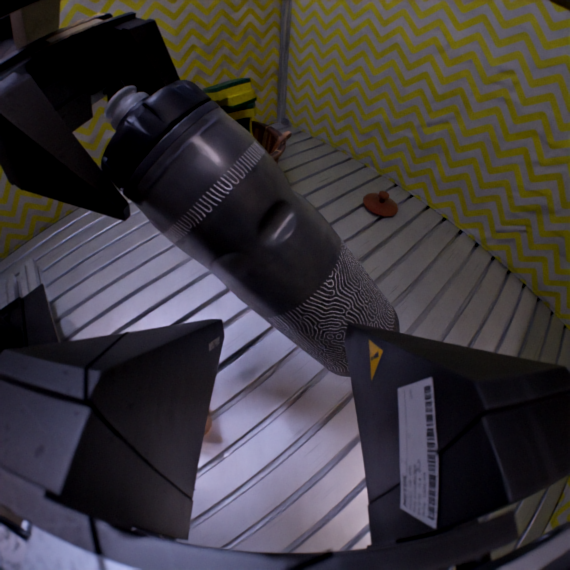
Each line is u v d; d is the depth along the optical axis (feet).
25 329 1.151
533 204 1.380
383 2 1.271
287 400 1.243
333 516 0.942
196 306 1.488
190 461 0.241
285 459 1.084
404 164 2.065
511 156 1.345
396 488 0.184
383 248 1.794
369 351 0.295
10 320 1.142
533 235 1.480
